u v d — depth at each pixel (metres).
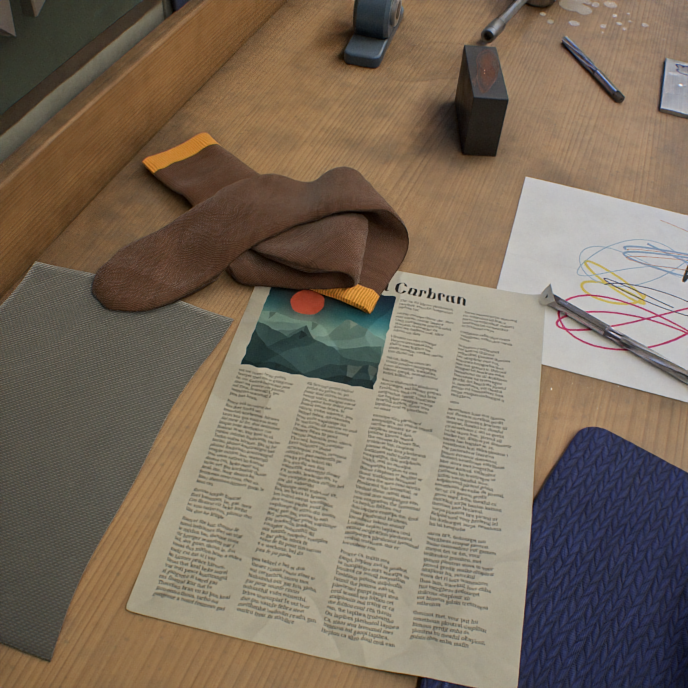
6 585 0.427
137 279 0.572
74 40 0.539
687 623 0.431
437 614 0.430
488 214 0.659
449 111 0.756
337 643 0.419
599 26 0.895
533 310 0.587
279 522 0.464
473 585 0.441
